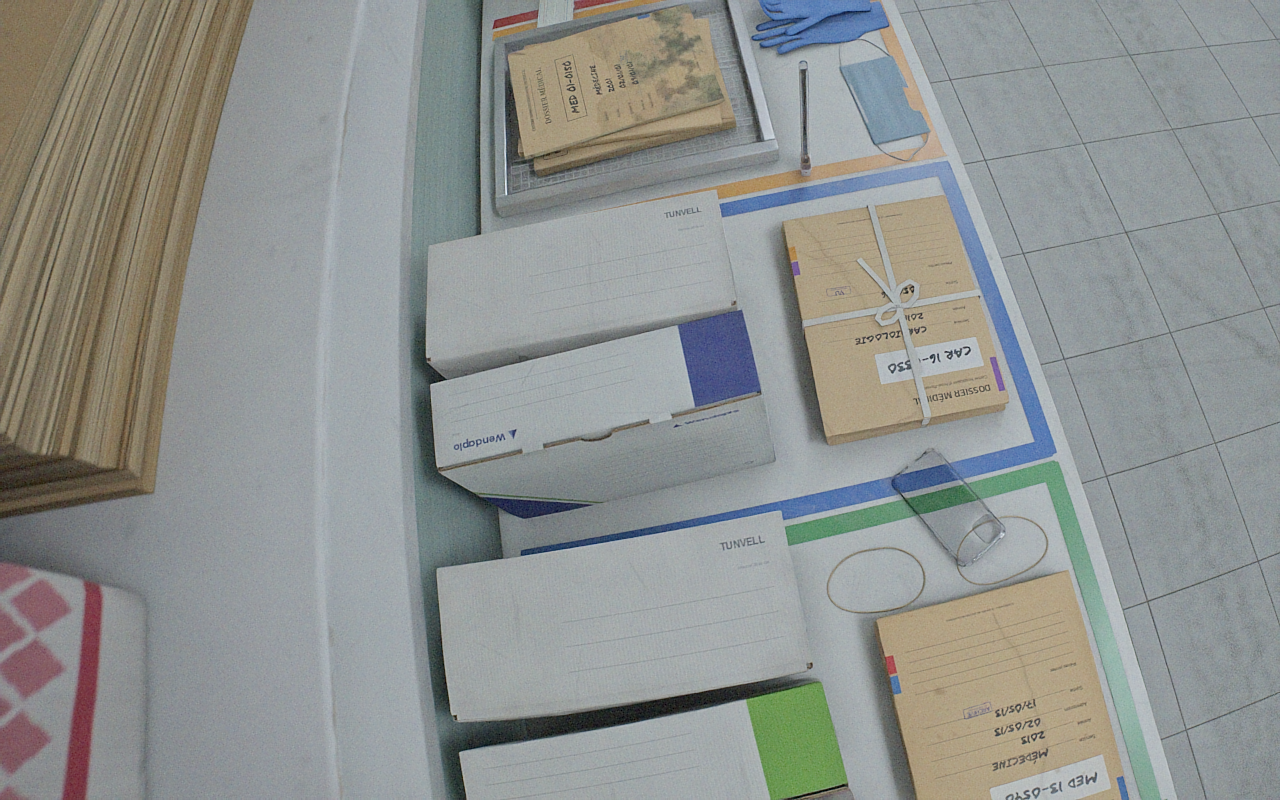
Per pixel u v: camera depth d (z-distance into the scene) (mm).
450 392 783
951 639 862
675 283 833
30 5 110
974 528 959
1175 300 1922
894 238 1095
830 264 1079
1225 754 1439
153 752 93
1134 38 2331
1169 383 1824
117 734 89
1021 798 778
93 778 83
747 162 1201
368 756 101
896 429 1005
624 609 686
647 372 789
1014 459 999
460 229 1129
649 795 612
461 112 1230
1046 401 1033
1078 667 841
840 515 973
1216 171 2100
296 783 92
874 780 831
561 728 861
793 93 1273
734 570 702
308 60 153
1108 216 2036
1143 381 1829
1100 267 1969
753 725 640
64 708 82
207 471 113
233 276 129
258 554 107
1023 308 1922
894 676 847
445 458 752
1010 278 1960
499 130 1220
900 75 1284
